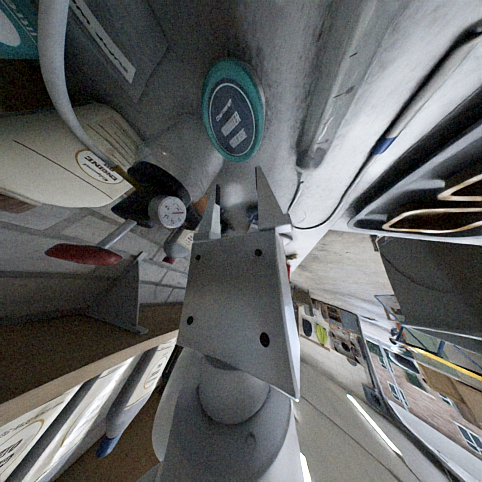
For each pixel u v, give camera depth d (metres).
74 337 0.277
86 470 0.473
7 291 0.295
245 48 0.163
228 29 0.160
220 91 0.157
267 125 0.204
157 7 0.170
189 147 0.277
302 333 6.102
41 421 0.278
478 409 2.953
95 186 0.250
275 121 0.198
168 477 0.070
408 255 1.064
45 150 0.212
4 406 0.180
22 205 0.215
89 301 0.380
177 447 0.071
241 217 0.449
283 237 0.453
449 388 3.140
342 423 3.308
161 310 0.518
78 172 0.233
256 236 0.097
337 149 0.206
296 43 0.153
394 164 0.211
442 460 4.059
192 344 0.098
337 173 0.234
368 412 4.620
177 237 0.455
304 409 2.978
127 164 0.284
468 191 0.205
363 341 5.775
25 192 0.213
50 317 0.340
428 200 0.242
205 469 0.065
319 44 0.150
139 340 0.295
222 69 0.144
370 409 4.928
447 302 0.862
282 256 0.105
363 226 0.297
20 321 0.315
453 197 0.205
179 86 0.206
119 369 0.369
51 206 0.302
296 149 0.219
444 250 0.932
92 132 0.243
